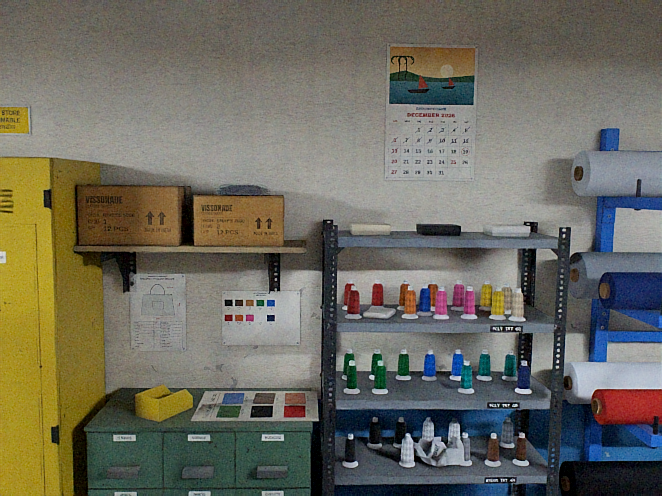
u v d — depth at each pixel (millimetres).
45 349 1929
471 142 2376
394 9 2321
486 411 2487
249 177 2364
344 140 2362
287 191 2374
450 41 2340
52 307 1917
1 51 2288
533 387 2254
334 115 2352
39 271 1905
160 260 2383
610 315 2465
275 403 2252
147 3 2289
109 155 2338
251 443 2043
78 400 2125
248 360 2433
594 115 2386
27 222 1889
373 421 2352
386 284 2422
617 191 2211
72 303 2063
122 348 2411
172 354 2420
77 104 2316
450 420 2485
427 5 2324
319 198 2381
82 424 2165
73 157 2334
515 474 2145
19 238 1893
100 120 2324
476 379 2340
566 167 2402
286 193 2375
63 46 2294
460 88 2354
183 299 2397
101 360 2362
